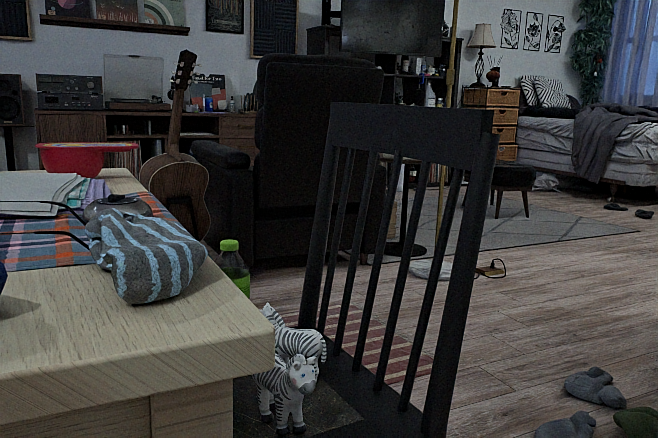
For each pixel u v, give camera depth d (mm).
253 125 4523
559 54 6596
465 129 683
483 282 2724
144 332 338
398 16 4817
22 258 472
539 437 1419
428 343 2022
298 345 799
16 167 4266
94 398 306
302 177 2567
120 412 356
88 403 305
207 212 2630
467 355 1938
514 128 5945
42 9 4122
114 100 4138
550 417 1572
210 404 367
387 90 5290
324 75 2402
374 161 886
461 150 693
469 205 670
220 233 2661
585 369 1865
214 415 370
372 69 2509
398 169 830
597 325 2241
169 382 325
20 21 4044
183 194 2489
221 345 335
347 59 2508
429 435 711
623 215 4515
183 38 4620
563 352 1987
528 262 3093
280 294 2466
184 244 408
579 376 1758
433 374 706
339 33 4971
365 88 2518
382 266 2927
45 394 294
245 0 4785
